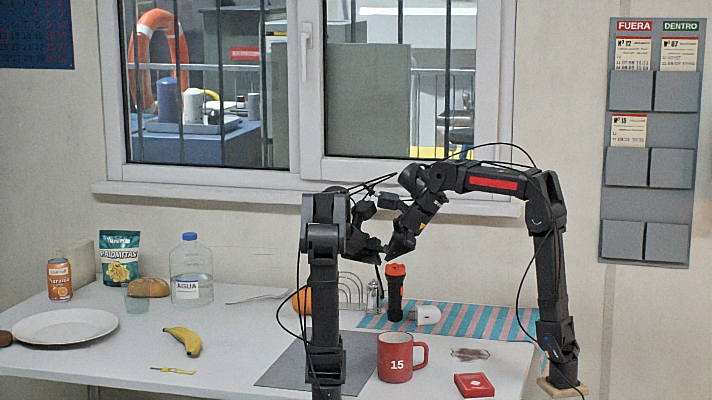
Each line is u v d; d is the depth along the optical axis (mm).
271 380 2220
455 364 2312
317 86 2739
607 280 2659
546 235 2060
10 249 3136
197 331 2534
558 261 2108
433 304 2728
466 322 2586
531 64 2591
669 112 2523
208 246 2952
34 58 2965
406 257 2796
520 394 2154
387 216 2785
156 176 2952
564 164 2625
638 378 2697
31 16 2938
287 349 2402
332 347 1999
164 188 2894
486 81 2614
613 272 2651
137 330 2544
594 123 2582
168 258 2996
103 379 2254
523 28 2577
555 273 2083
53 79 2967
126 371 2281
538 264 2118
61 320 2590
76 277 2867
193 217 2944
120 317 2641
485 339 2469
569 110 2591
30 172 3057
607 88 2550
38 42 2950
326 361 2004
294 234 2871
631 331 2674
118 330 2545
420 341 2227
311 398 2131
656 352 2669
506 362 2322
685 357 2651
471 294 2770
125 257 2871
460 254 2753
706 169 2533
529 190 2081
